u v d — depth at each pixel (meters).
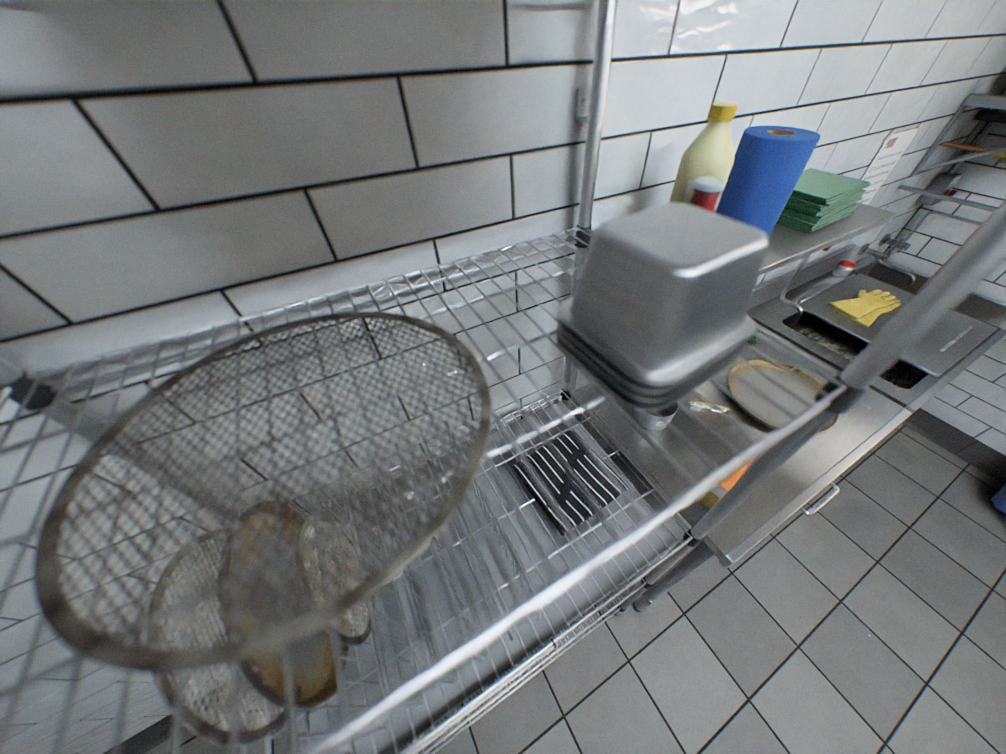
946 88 1.088
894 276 1.845
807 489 0.839
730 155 0.554
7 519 0.508
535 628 0.633
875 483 1.788
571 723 1.188
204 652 0.209
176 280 0.432
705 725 1.181
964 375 1.768
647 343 0.305
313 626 0.217
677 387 0.338
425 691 0.575
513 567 0.642
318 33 0.362
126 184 0.362
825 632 1.356
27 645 0.668
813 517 1.669
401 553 0.247
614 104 0.574
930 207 1.654
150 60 0.321
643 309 0.296
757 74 0.683
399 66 0.410
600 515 0.269
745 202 0.694
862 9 0.713
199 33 0.325
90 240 0.374
